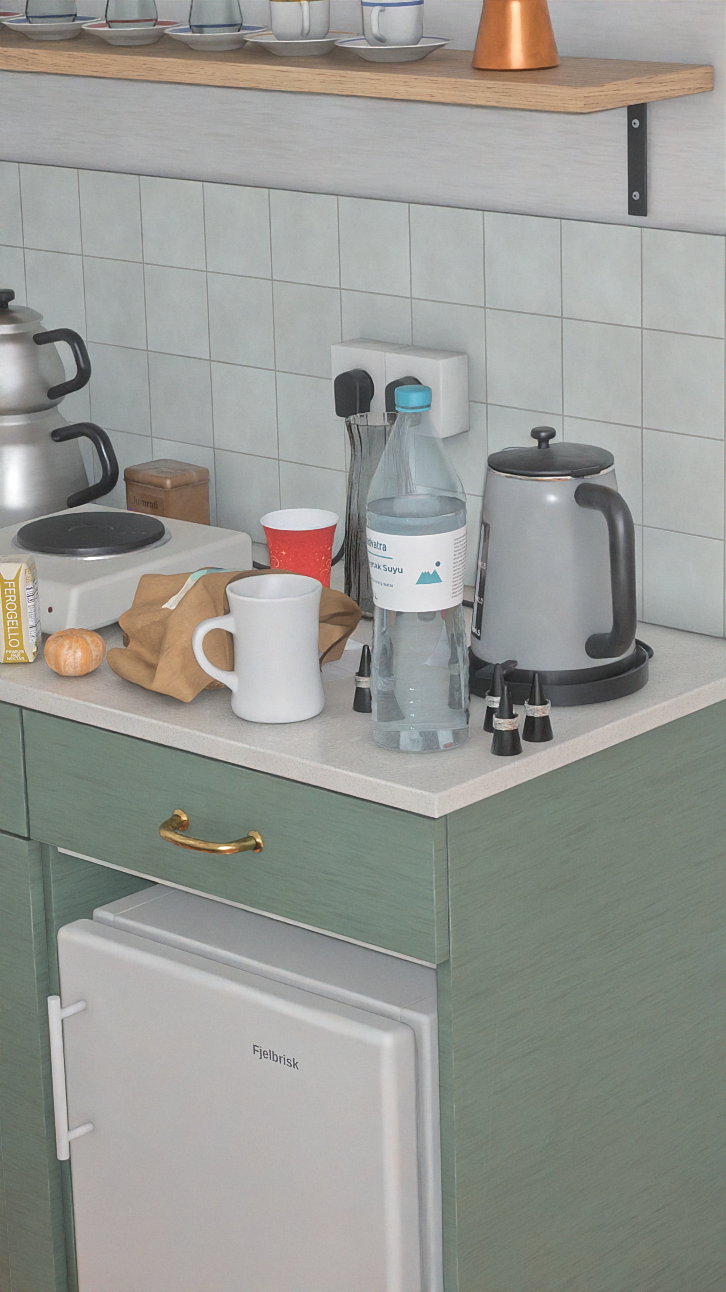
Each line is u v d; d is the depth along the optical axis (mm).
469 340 3229
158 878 2996
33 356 3486
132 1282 3112
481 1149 2823
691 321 3032
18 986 3134
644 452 3108
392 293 3285
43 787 3035
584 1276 2981
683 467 3080
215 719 2894
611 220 3085
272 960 2961
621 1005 2950
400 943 2752
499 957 2794
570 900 2860
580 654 2898
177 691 2931
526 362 3184
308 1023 2850
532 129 3125
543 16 2956
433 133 3213
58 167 3586
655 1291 3078
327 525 3137
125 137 3518
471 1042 2784
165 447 3573
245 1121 2940
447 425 3228
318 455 3412
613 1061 2956
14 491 3490
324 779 2762
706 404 3043
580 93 2819
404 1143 2827
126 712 2923
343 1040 2823
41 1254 3212
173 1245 3055
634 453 3117
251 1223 2968
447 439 3280
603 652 2873
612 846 2895
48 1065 3147
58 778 3017
